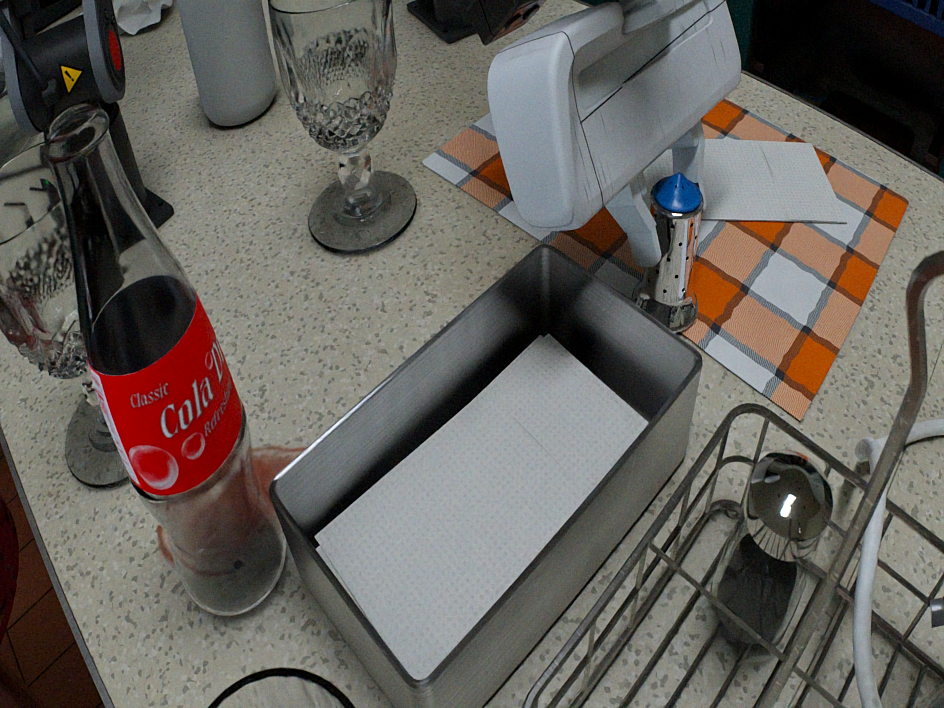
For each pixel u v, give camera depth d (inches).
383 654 10.22
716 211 19.25
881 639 11.54
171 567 14.11
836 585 7.72
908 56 73.42
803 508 9.59
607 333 14.99
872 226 18.49
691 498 14.01
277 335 18.02
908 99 75.93
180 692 12.41
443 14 27.38
